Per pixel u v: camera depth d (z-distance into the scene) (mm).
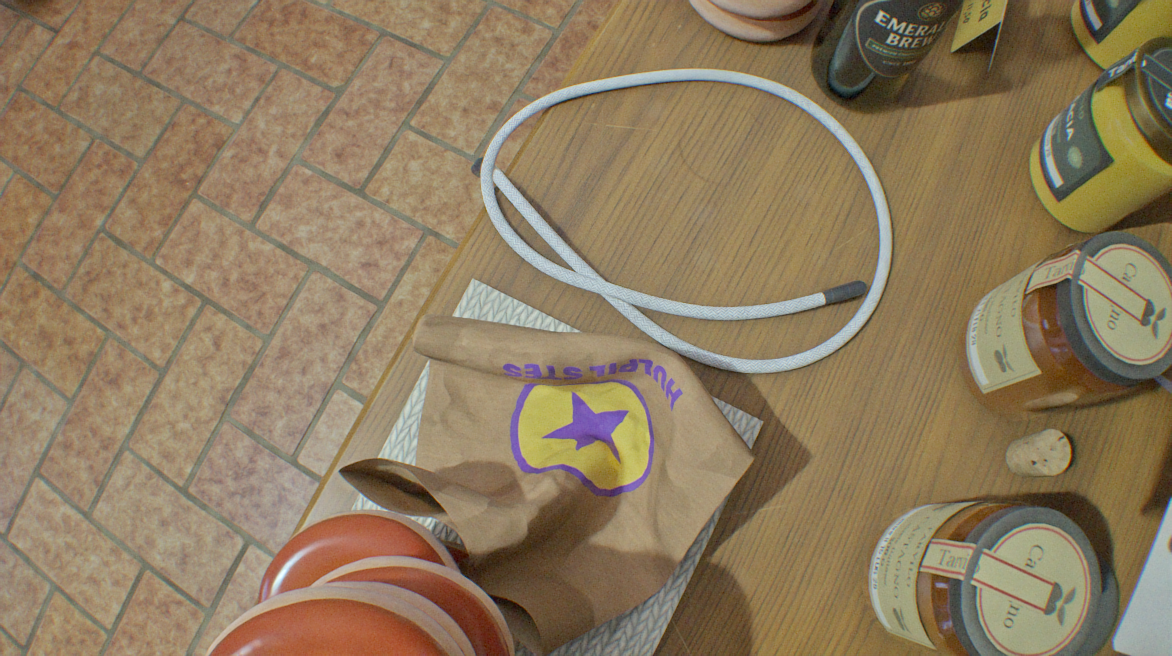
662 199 421
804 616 373
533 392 391
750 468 389
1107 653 363
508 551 327
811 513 384
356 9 1480
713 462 332
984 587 265
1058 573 265
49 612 1226
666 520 351
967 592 265
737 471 328
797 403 396
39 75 1474
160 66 1465
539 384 385
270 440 1295
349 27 1471
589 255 414
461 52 1452
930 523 319
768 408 396
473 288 407
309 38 1468
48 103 1459
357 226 1377
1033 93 435
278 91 1442
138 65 1468
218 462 1287
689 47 442
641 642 367
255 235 1377
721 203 420
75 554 1250
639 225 418
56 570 1243
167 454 1290
